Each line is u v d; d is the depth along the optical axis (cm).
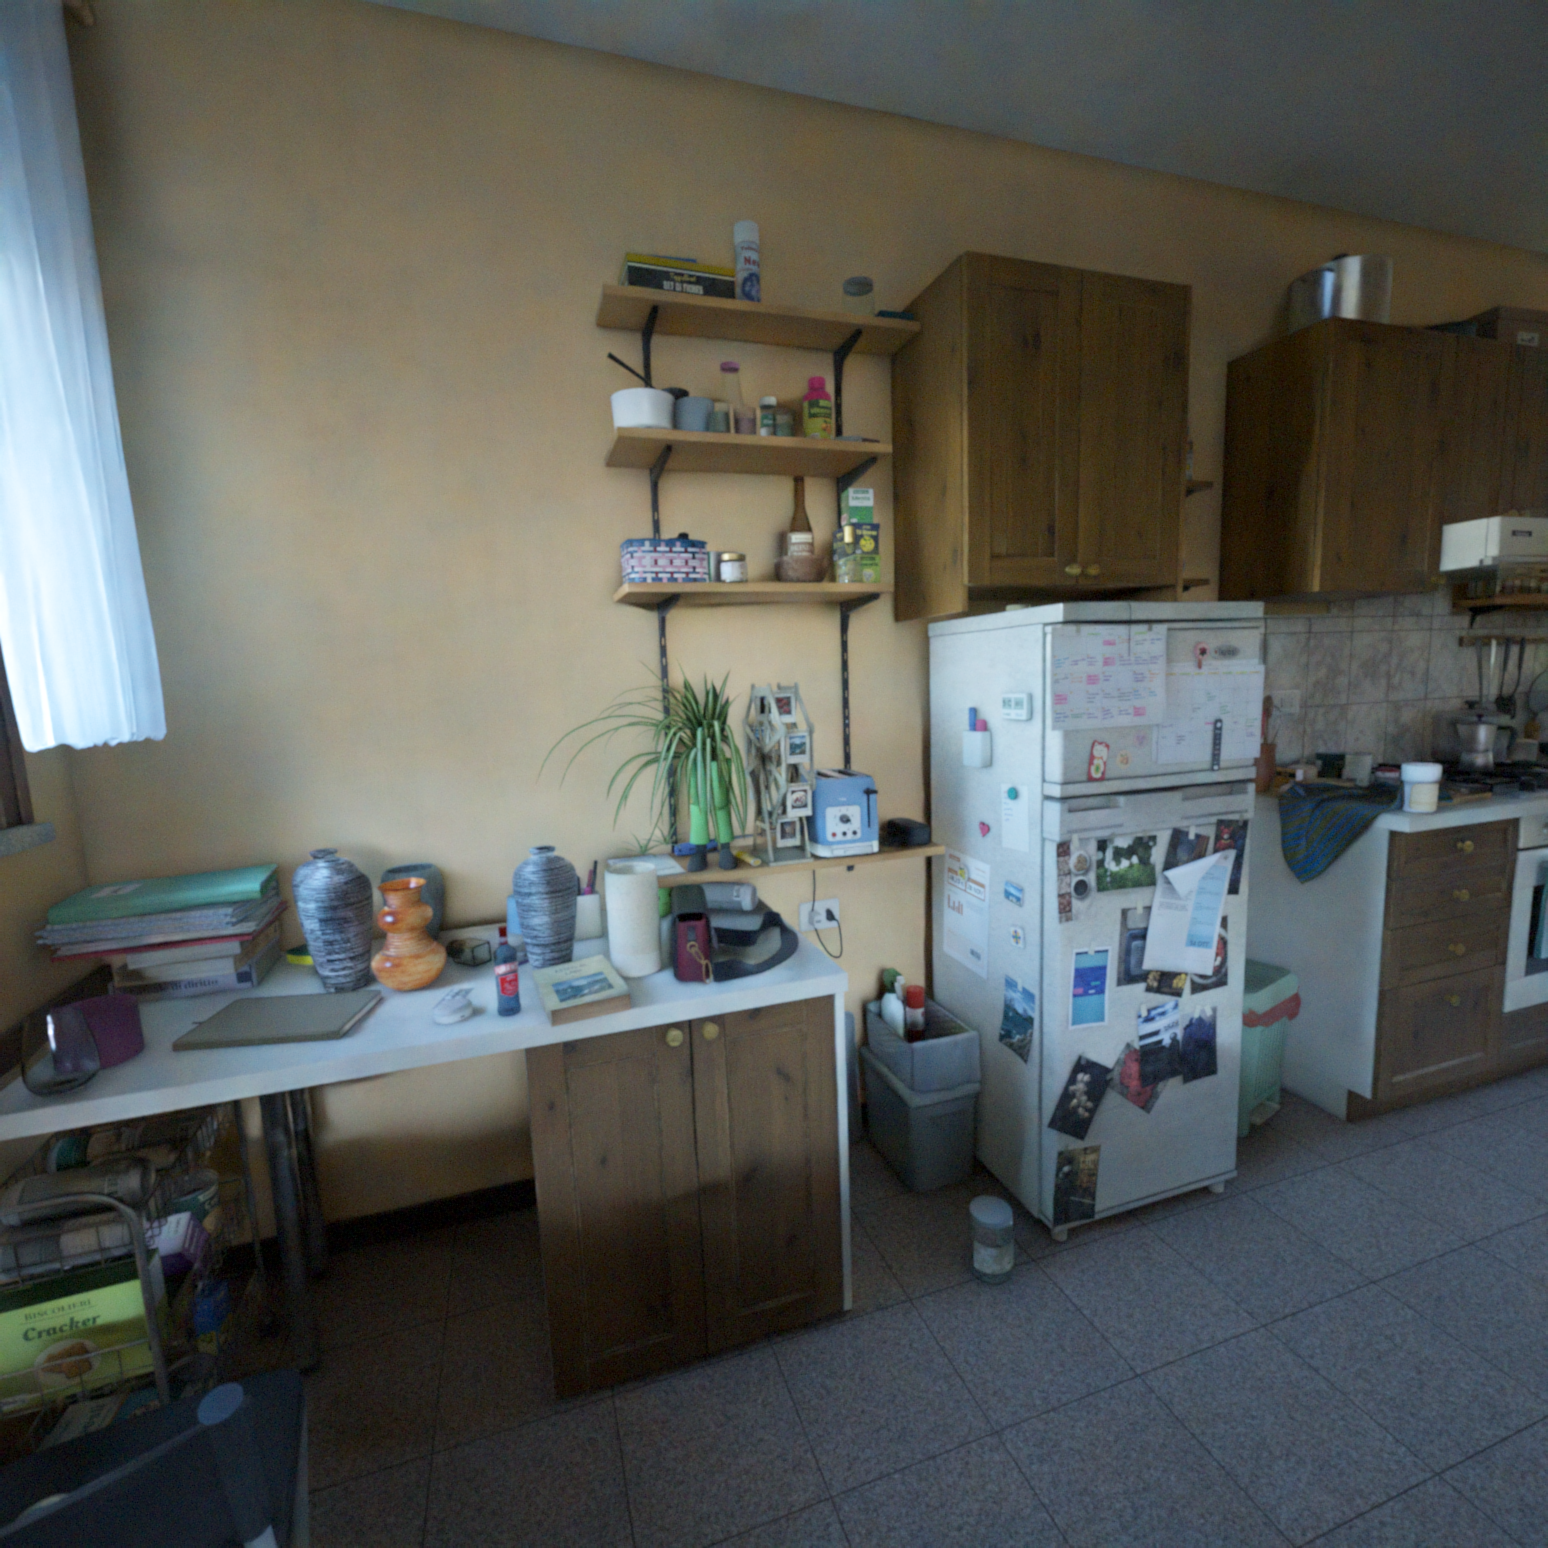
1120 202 220.5
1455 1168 200.1
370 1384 149.4
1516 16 173.7
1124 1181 181.5
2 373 108.2
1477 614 284.5
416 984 146.1
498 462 176.8
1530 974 229.5
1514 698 297.7
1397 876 205.0
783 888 211.7
